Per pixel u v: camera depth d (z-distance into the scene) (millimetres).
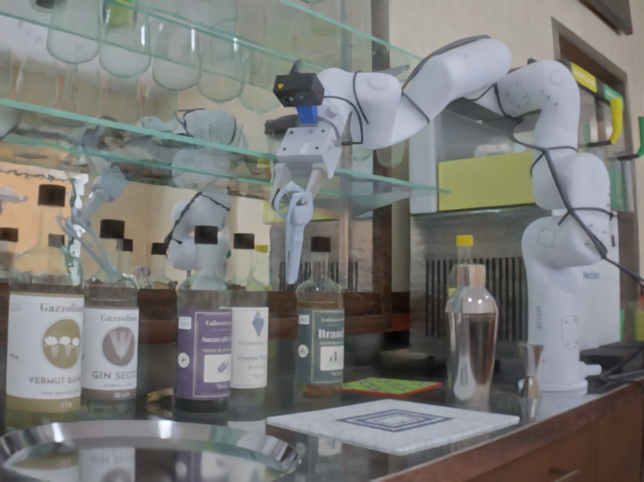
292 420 910
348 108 1160
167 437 784
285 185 1080
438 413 956
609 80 3286
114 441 747
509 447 820
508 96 1318
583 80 1516
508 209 1499
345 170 1284
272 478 568
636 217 3174
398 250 1744
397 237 1748
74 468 620
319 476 644
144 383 1155
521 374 1386
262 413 978
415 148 1705
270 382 1303
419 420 907
